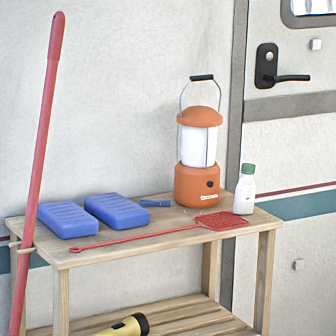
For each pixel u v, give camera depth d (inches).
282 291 110.65
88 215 87.39
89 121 92.52
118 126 94.27
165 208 93.77
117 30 91.46
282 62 102.02
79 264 81.59
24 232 83.95
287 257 109.65
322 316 114.93
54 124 90.74
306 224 109.78
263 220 91.57
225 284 106.02
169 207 94.07
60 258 81.44
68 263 81.02
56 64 80.95
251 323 109.56
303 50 103.00
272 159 104.80
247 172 91.48
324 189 109.75
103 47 91.19
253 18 98.69
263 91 101.77
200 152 92.77
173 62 95.48
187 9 94.69
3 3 85.13
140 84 94.26
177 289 103.18
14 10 85.81
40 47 87.99
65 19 80.45
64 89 90.31
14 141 89.15
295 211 108.40
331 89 106.37
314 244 111.21
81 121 92.09
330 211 111.07
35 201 83.33
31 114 89.29
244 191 91.85
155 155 97.30
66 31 88.86
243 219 91.29
